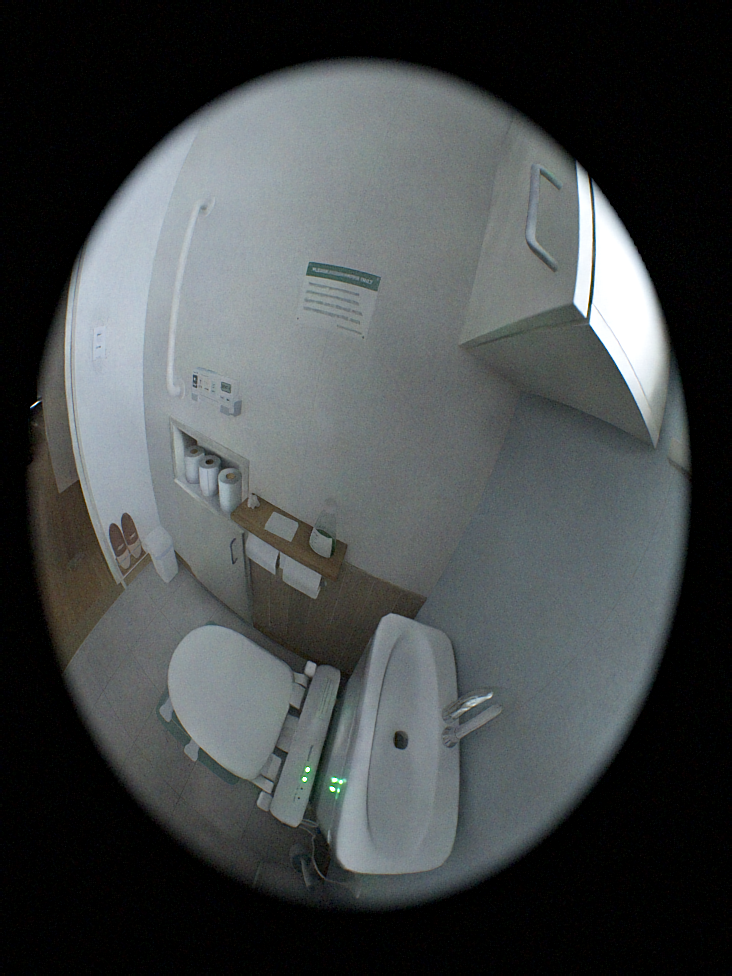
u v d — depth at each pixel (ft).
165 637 2.294
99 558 2.124
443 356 1.389
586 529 0.530
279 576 2.578
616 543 0.349
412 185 0.917
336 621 2.631
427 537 1.920
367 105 0.527
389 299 1.331
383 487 1.852
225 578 2.922
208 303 1.564
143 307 1.615
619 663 0.177
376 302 1.359
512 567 1.010
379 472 1.814
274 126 0.662
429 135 0.628
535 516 0.920
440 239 1.066
